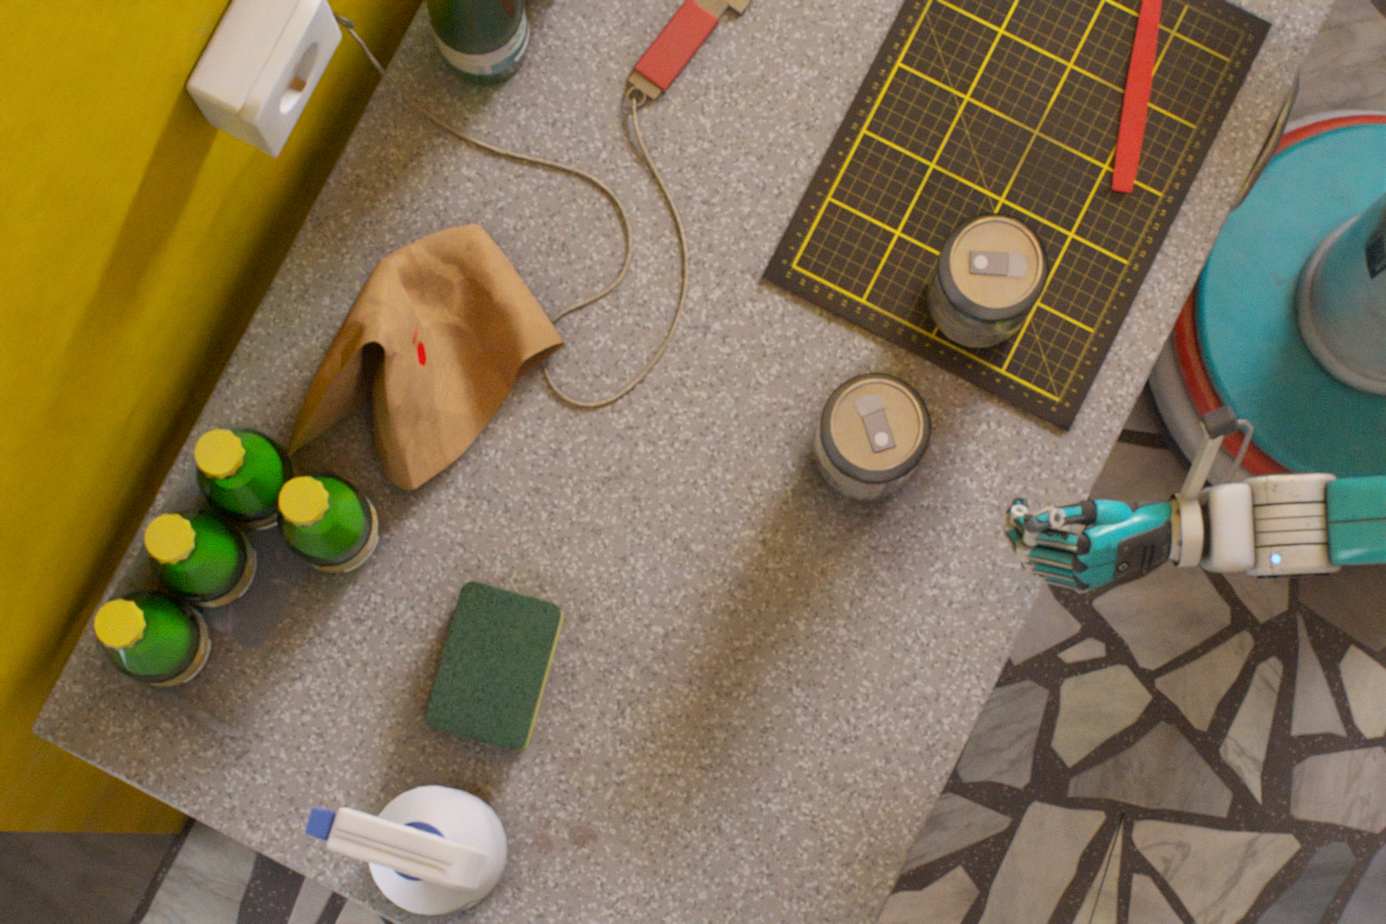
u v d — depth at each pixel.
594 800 1.783
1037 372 1.815
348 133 1.923
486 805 1.763
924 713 1.790
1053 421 1.811
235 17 1.518
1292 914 2.605
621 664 1.794
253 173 1.739
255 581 1.800
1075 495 1.808
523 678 1.761
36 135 1.335
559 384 1.817
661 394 1.816
